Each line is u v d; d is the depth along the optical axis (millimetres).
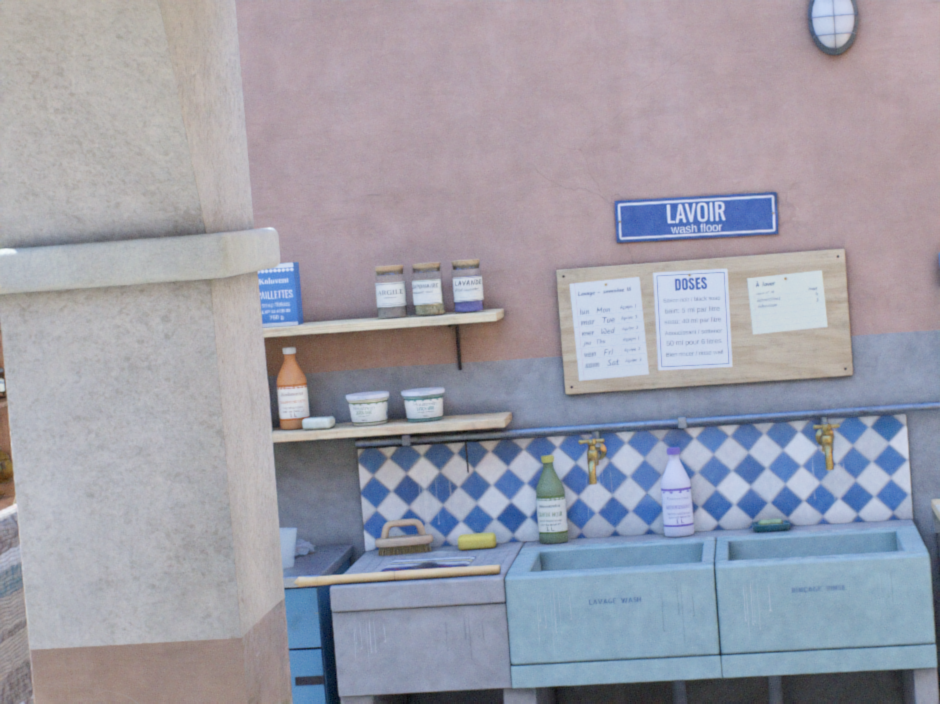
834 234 6479
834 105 6453
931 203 6442
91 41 2937
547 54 6537
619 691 6647
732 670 5988
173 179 3031
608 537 6587
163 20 2916
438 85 6580
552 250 6576
